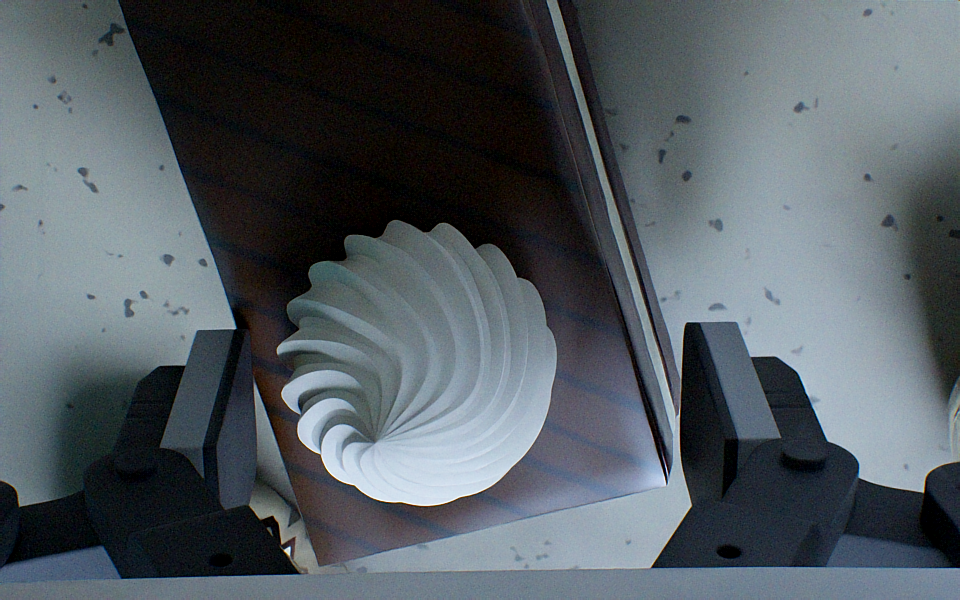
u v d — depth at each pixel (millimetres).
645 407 233
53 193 282
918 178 259
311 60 227
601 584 59
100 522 190
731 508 178
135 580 59
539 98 223
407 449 212
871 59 255
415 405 212
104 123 277
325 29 225
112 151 279
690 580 59
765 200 263
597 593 58
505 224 228
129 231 282
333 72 226
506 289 220
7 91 279
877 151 259
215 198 234
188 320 285
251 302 238
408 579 59
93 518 193
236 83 229
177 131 232
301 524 288
